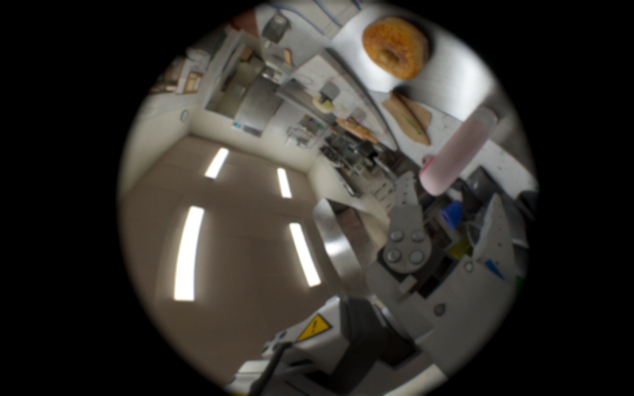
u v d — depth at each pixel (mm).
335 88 293
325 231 2072
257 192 2364
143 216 479
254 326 824
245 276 1198
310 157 4072
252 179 2499
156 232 577
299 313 1274
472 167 133
